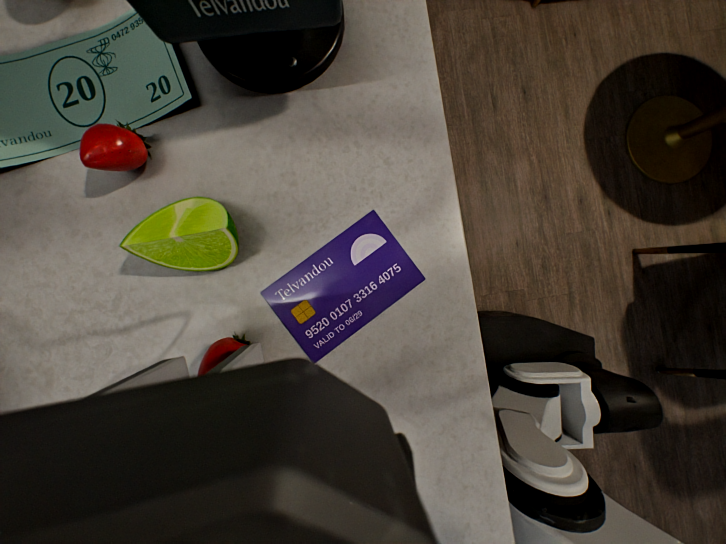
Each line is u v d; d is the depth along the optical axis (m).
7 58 0.130
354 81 0.137
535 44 0.942
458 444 0.134
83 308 0.129
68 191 0.130
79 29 0.132
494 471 0.134
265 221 0.133
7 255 0.128
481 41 0.934
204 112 0.134
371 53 0.138
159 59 0.129
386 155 0.137
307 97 0.136
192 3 0.084
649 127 0.934
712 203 0.952
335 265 0.133
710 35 0.970
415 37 0.139
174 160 0.132
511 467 0.310
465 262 0.137
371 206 0.136
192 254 0.115
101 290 0.129
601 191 0.937
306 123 0.135
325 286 0.133
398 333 0.134
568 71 0.944
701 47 0.967
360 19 0.138
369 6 0.139
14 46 0.131
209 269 0.126
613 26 0.956
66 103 0.131
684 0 0.970
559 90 0.941
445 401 0.134
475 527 0.133
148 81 0.130
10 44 0.131
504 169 0.925
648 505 0.912
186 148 0.133
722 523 0.920
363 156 0.136
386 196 0.136
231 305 0.131
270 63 0.129
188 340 0.130
